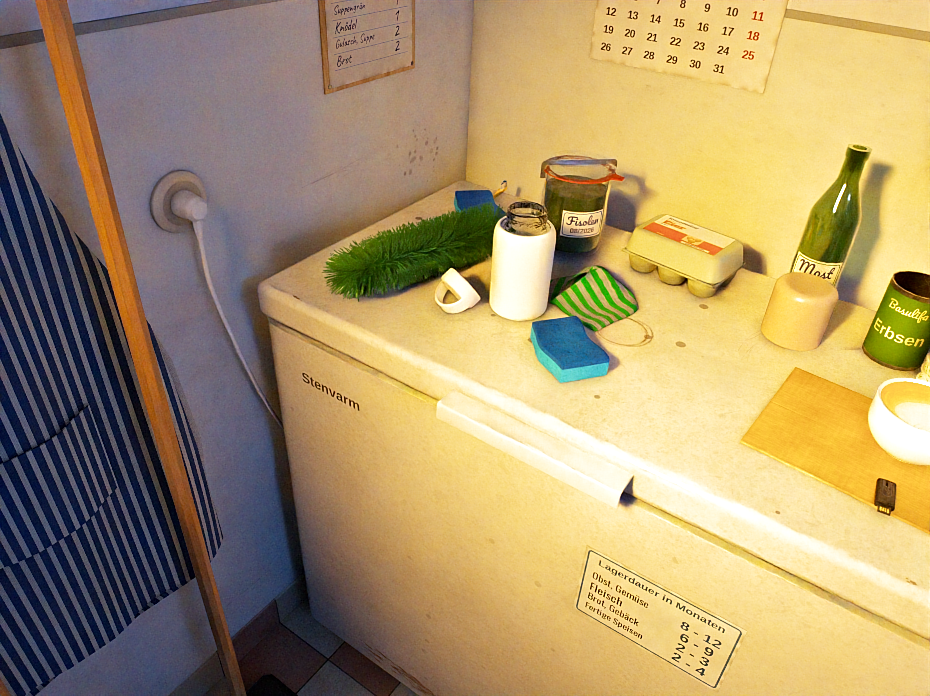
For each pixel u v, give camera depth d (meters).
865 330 0.985
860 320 1.006
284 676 1.414
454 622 1.140
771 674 0.784
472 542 1.005
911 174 1.016
